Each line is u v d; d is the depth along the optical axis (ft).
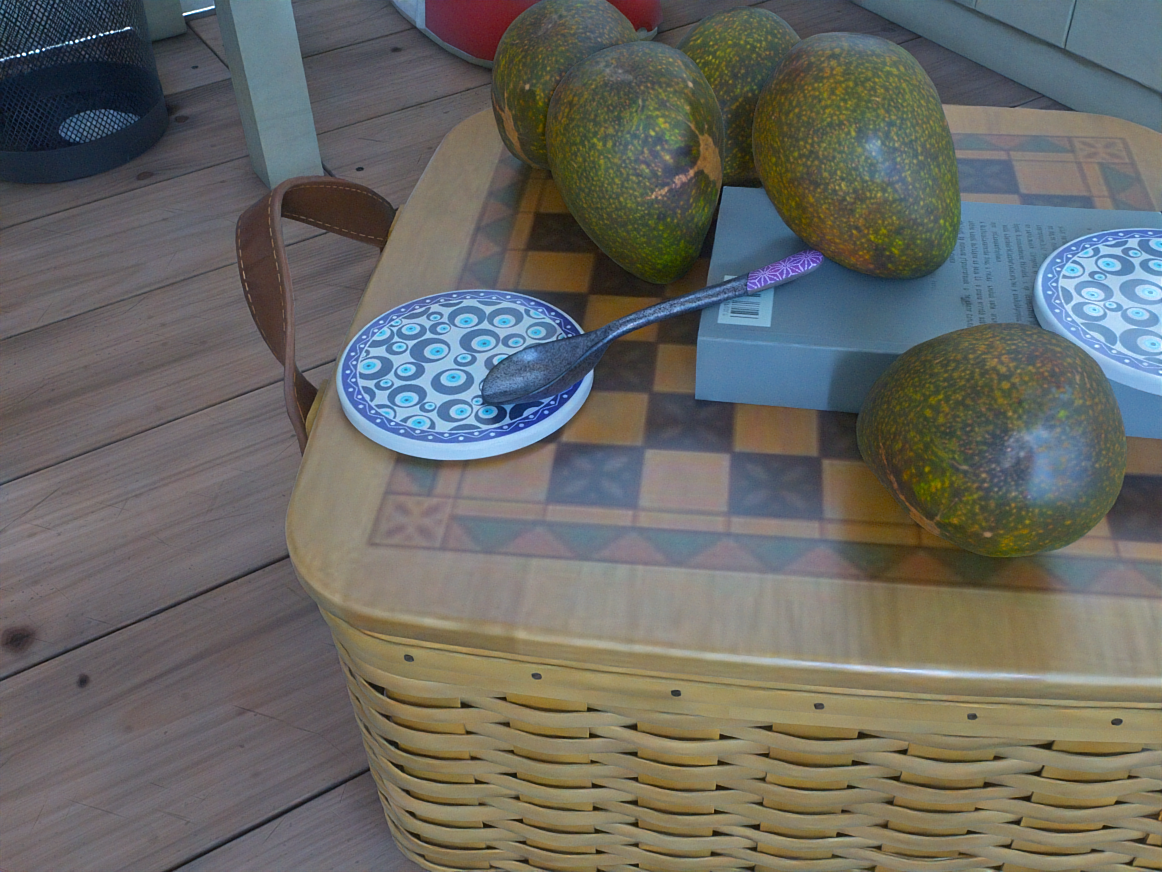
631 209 1.596
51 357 2.724
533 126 1.779
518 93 1.759
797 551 1.352
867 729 1.364
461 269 1.788
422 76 3.716
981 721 1.297
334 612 1.347
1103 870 1.528
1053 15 3.231
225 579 2.213
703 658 1.256
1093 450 1.163
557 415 1.495
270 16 2.944
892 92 1.425
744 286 1.522
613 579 1.330
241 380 2.639
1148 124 3.221
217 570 2.229
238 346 2.731
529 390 1.516
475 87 3.654
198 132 3.495
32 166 3.261
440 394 1.531
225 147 3.423
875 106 1.419
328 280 2.914
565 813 1.560
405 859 1.788
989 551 1.236
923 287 1.549
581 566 1.346
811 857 1.570
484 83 3.665
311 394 1.643
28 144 3.444
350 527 1.403
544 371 1.541
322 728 1.964
